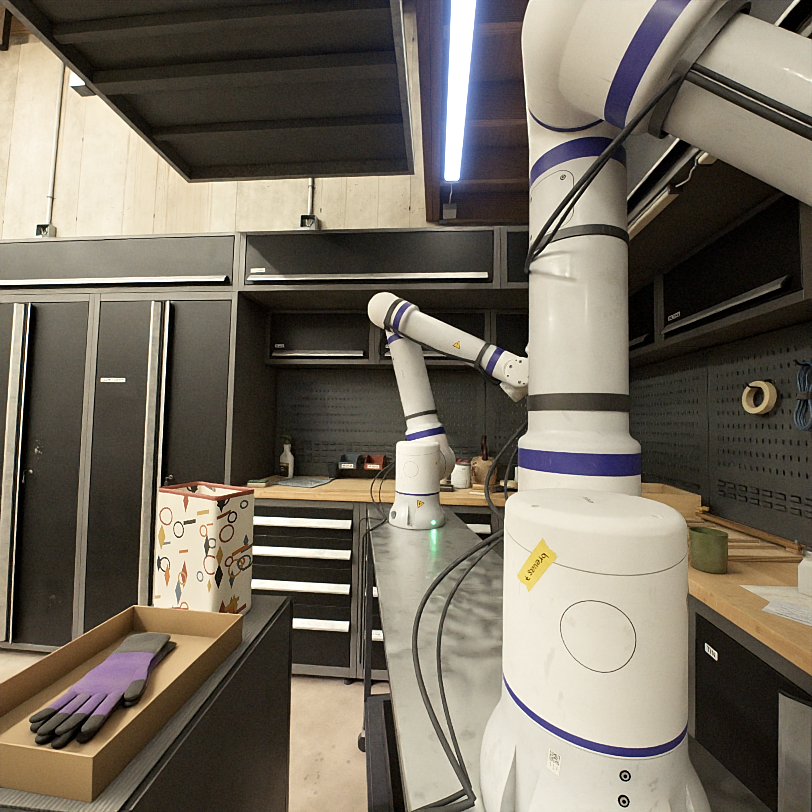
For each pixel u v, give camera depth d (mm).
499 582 840
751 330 1266
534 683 313
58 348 2005
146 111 1530
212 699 611
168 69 1301
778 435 1226
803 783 585
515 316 2156
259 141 1698
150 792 461
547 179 509
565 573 299
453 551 1038
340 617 1826
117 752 467
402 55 1214
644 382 2042
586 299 474
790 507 1178
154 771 480
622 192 491
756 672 699
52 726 506
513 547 345
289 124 1566
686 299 1411
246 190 2606
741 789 358
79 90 1347
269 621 856
